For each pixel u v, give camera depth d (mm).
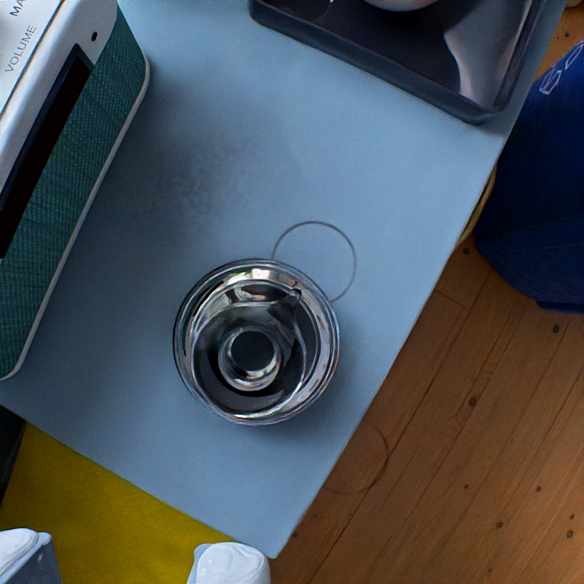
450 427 1114
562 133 657
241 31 342
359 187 341
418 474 1119
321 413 345
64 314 350
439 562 1121
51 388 352
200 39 343
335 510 1128
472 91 330
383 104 339
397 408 1118
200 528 633
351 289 343
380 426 1120
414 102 338
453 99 314
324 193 342
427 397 1115
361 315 343
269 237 344
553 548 1110
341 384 344
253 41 341
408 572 1124
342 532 1128
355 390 344
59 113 239
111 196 347
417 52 331
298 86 341
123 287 348
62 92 232
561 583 1110
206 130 344
